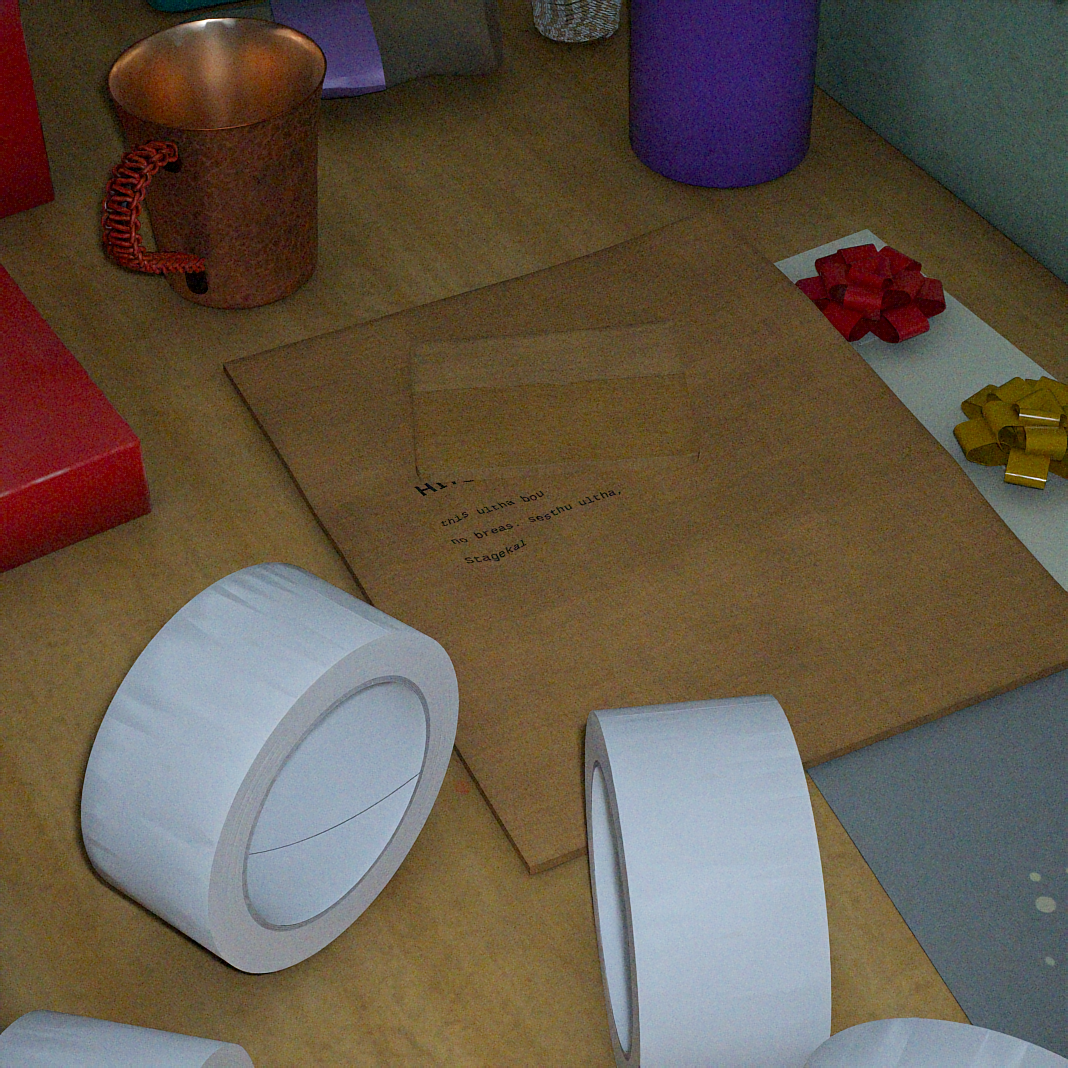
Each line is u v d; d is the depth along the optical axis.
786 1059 0.545
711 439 0.800
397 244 0.908
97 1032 0.504
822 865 0.660
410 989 0.628
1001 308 0.868
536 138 0.967
